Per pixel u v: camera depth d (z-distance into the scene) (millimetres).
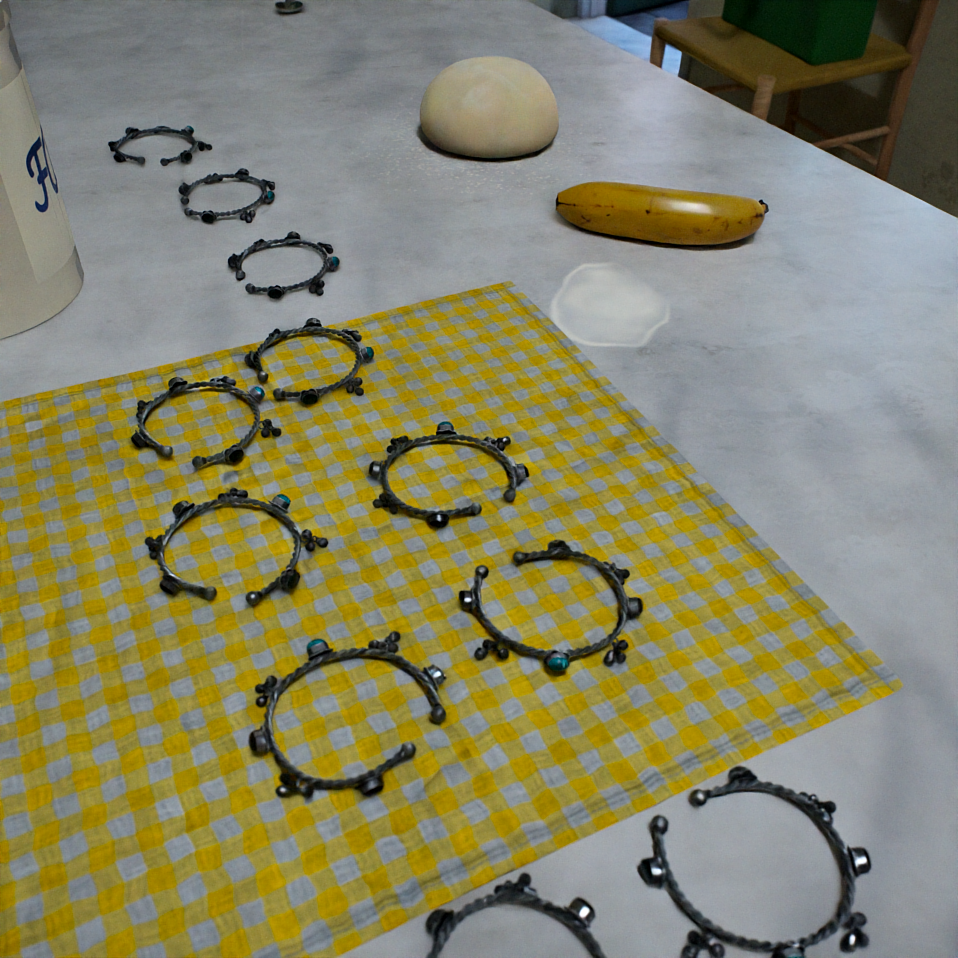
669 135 820
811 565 448
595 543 455
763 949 313
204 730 375
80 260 646
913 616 426
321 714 381
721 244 678
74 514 463
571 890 331
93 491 476
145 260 648
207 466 491
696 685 395
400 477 487
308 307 607
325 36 998
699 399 542
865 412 536
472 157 779
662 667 401
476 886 330
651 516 469
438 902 326
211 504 461
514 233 685
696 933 316
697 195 652
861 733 380
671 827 349
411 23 1035
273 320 595
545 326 593
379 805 352
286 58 947
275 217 697
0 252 546
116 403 529
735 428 523
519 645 400
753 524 467
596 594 430
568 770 365
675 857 341
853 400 544
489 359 566
